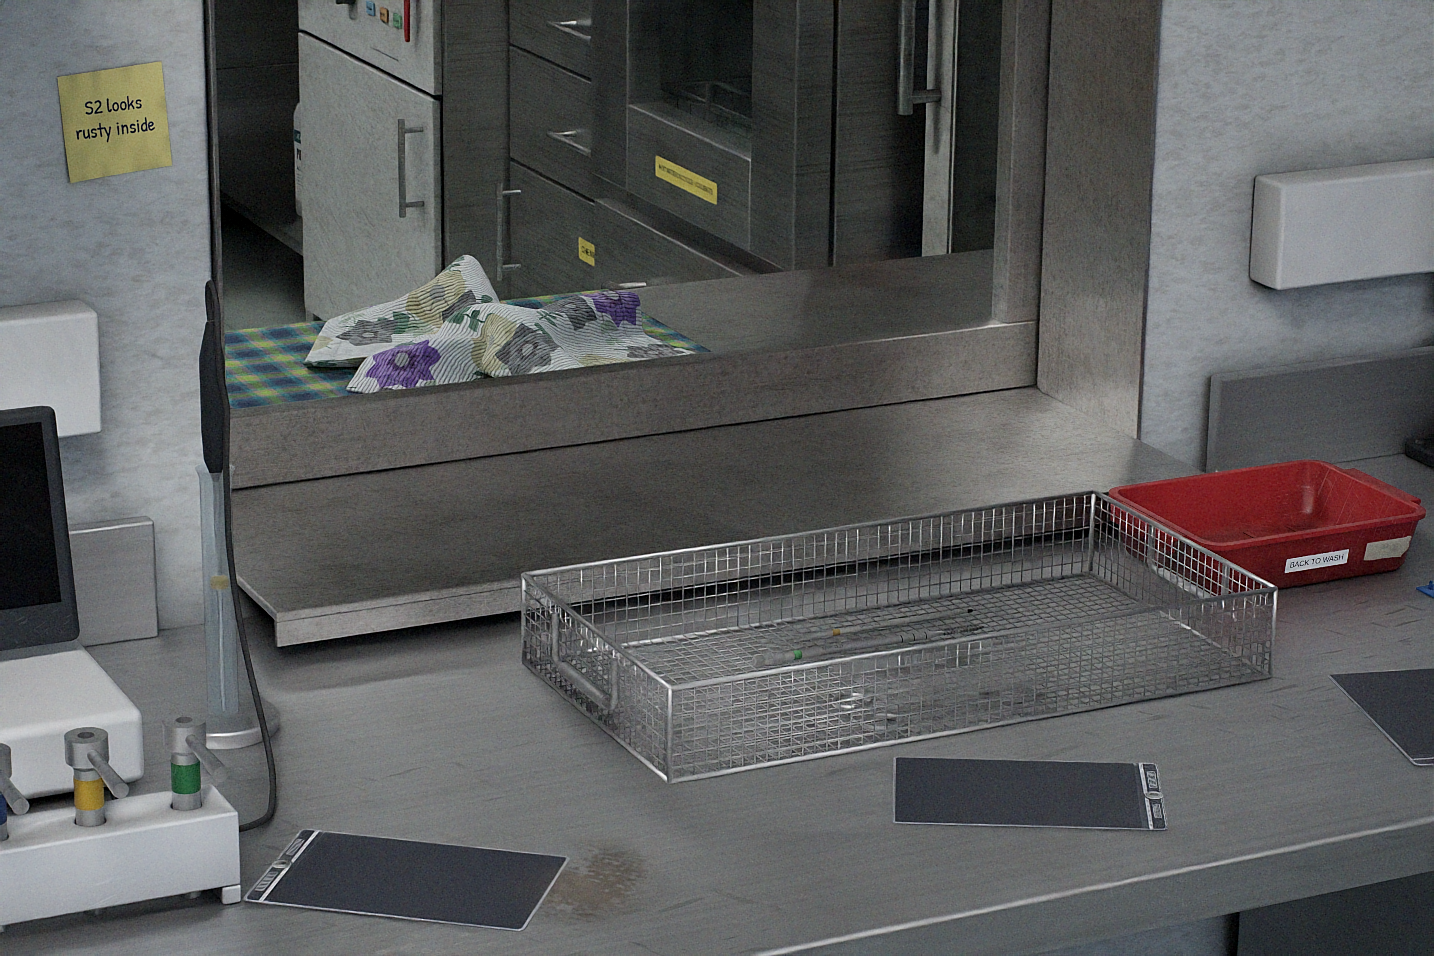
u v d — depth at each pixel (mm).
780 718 2364
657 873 2203
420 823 2274
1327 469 2858
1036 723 2451
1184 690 2506
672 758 2335
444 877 2194
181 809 2139
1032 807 2310
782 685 2356
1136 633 2475
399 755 2383
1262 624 2647
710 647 2580
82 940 2100
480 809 2296
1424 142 3013
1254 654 2526
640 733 2426
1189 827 2281
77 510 2569
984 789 2338
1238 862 2238
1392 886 2905
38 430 2370
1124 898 2205
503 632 2613
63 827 2110
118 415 2563
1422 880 2866
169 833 2120
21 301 2506
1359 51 2956
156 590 2585
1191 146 2908
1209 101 2904
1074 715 2466
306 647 2578
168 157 2523
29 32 2454
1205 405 2989
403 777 2346
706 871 2207
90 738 2099
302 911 2144
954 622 2636
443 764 2368
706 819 2285
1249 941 3113
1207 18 2880
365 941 2104
